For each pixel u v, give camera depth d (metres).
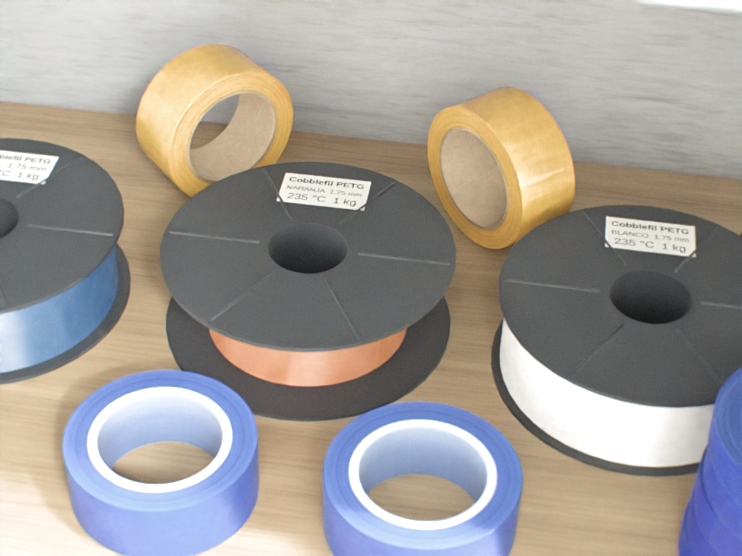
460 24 1.170
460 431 0.894
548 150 1.041
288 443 0.944
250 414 0.901
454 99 1.216
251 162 1.143
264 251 0.991
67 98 1.277
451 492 0.915
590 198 1.153
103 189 1.041
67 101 1.279
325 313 0.944
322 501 0.907
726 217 1.139
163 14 1.206
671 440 0.916
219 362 0.997
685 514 0.873
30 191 1.037
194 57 1.095
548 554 0.878
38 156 1.069
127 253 1.089
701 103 1.181
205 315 0.940
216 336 1.003
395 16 1.174
